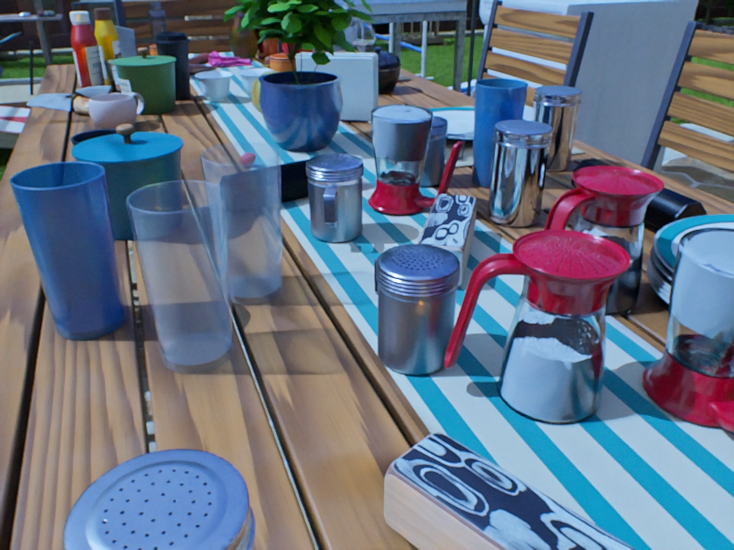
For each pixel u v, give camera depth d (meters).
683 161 3.578
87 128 1.290
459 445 0.398
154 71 1.351
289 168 0.901
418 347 0.530
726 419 0.468
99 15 1.556
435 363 0.542
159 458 0.285
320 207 0.770
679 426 0.489
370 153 1.132
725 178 3.317
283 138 1.117
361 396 0.524
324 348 0.586
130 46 1.836
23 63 6.388
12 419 0.498
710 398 0.484
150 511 0.257
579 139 2.652
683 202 0.782
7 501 0.429
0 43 6.785
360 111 1.323
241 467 0.452
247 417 0.500
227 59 1.950
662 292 0.631
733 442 0.473
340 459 0.460
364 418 0.499
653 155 1.718
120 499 0.262
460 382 0.538
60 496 0.428
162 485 0.269
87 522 0.253
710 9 10.462
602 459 0.458
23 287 0.690
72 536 0.247
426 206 0.867
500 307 0.651
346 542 0.396
